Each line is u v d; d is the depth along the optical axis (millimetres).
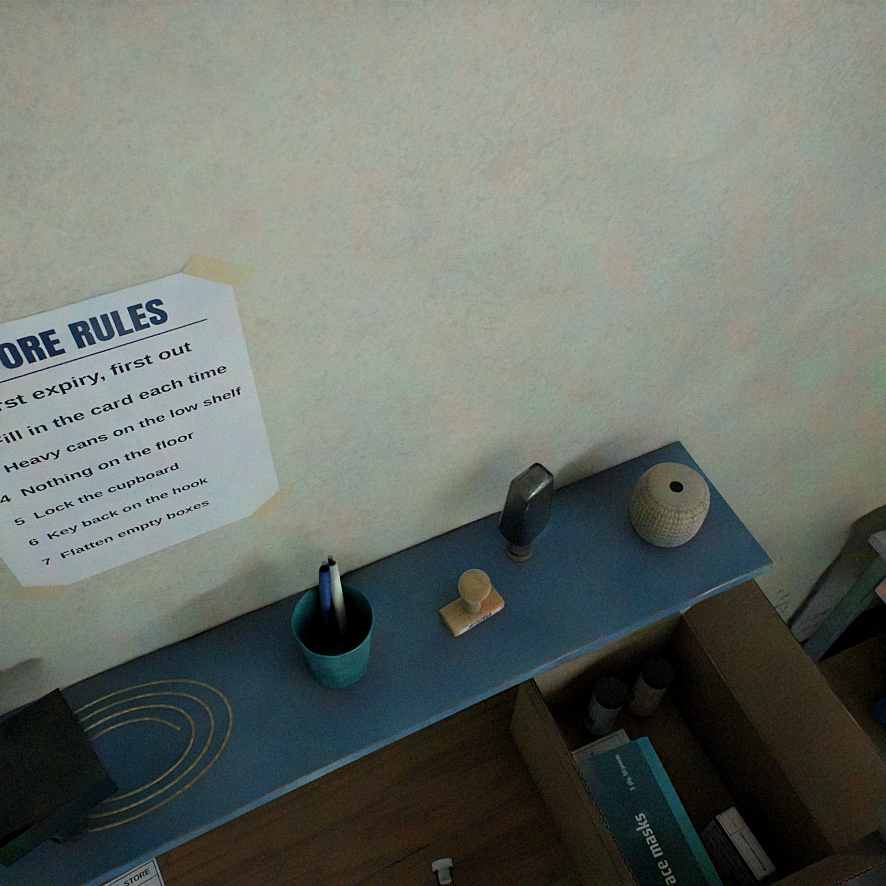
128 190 553
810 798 1211
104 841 865
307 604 909
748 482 1336
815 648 1961
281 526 894
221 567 903
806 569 1803
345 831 1369
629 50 639
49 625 851
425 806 1391
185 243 598
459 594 1006
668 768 1427
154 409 697
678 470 1015
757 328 1007
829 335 1093
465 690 948
